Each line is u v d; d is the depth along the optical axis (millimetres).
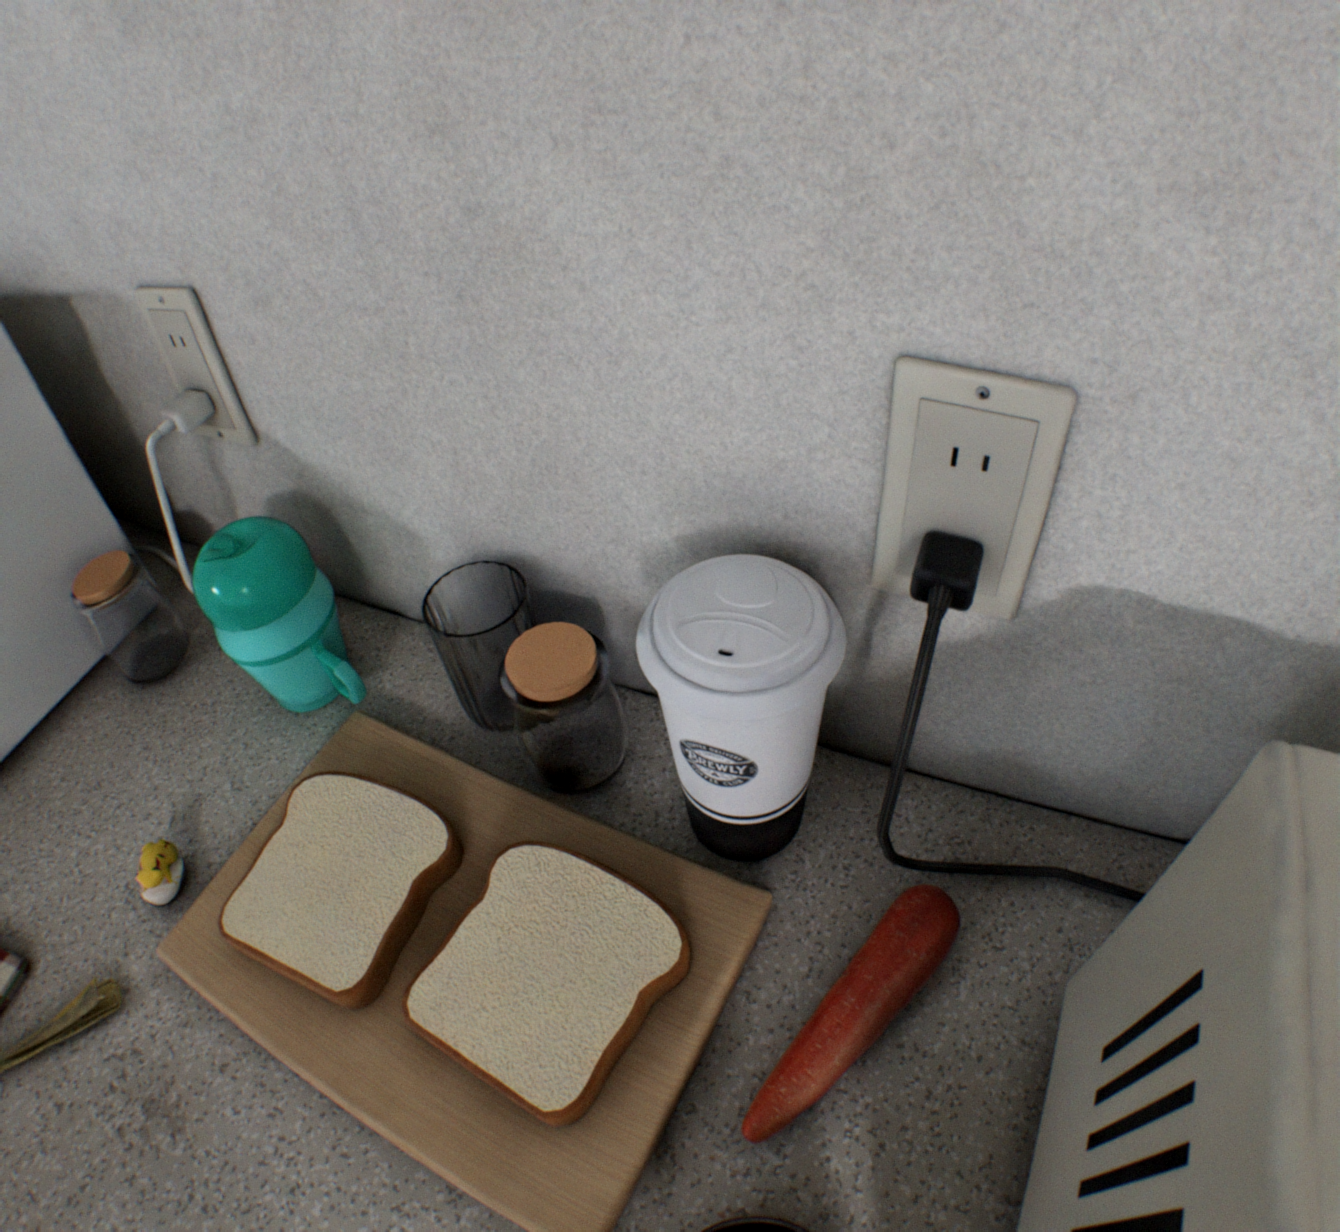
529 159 308
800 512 384
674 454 390
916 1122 336
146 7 313
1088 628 359
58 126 391
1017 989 379
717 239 304
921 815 460
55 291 513
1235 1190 142
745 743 350
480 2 265
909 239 274
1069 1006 337
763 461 372
